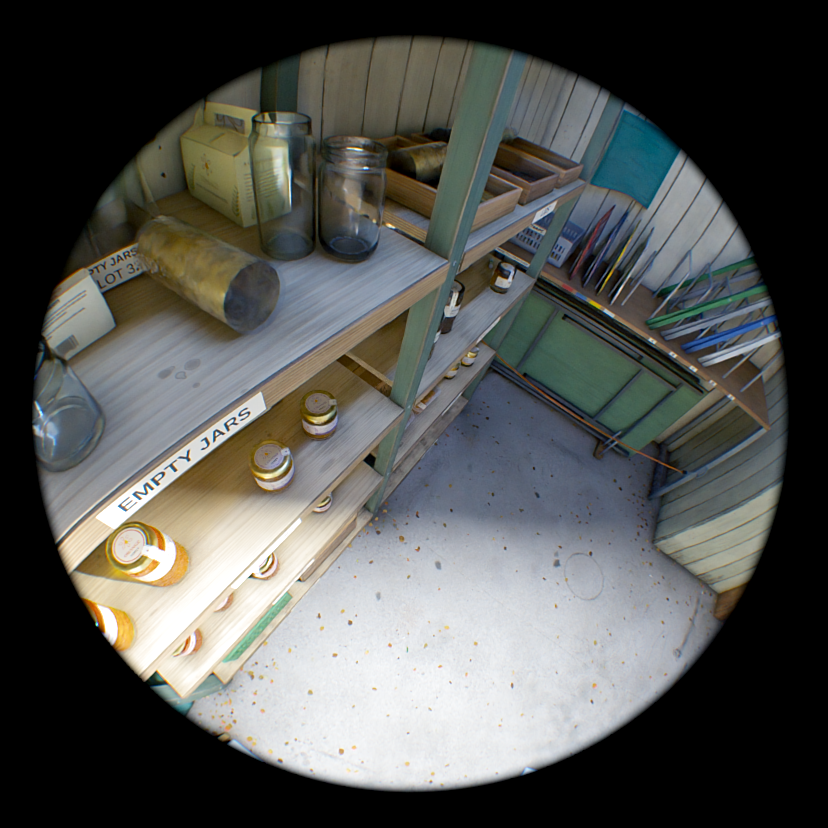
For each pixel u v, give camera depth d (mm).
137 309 293
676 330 1265
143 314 291
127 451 216
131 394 242
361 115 616
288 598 1060
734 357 1400
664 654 1301
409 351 605
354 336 349
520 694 1153
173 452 227
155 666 397
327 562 1207
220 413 250
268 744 914
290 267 370
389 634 1210
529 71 957
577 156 1409
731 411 1633
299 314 328
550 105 1272
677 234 1354
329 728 991
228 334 296
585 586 1448
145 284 314
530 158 758
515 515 1595
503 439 1846
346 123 603
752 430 1366
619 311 1358
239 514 541
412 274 406
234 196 375
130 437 223
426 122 780
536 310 1766
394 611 1261
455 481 1640
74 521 181
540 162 751
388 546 1402
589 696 1171
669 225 1353
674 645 1330
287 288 347
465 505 1577
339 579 1291
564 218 998
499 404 1991
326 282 365
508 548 1494
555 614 1355
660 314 1441
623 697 1174
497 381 2101
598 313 1649
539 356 1901
